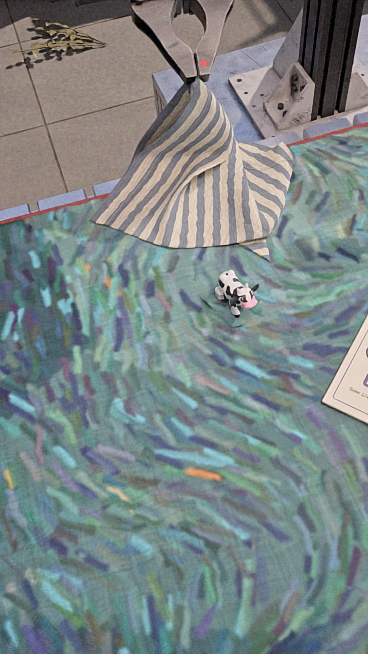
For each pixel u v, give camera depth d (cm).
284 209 62.1
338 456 48.8
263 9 201.9
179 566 45.3
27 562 46.1
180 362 53.9
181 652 42.5
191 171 62.6
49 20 201.5
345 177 63.8
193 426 50.8
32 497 48.6
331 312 55.6
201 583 44.6
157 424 51.1
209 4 52.9
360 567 44.5
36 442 50.9
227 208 61.4
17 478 49.5
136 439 50.6
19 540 47.0
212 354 54.1
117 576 45.2
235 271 58.5
